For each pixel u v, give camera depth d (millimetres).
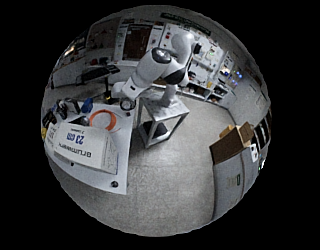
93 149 229
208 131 1925
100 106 704
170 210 785
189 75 2069
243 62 1463
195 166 1327
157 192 966
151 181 1059
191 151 1500
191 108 2293
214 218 412
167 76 313
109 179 397
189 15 748
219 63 1930
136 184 985
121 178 425
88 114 620
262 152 844
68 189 416
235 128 1049
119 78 1943
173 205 849
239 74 1918
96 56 1739
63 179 484
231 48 1275
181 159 1368
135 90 302
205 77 2457
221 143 1322
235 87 2481
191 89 2385
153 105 903
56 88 1545
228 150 1115
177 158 1366
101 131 277
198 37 1318
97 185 343
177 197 947
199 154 1492
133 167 1131
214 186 1092
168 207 820
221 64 1803
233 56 1507
